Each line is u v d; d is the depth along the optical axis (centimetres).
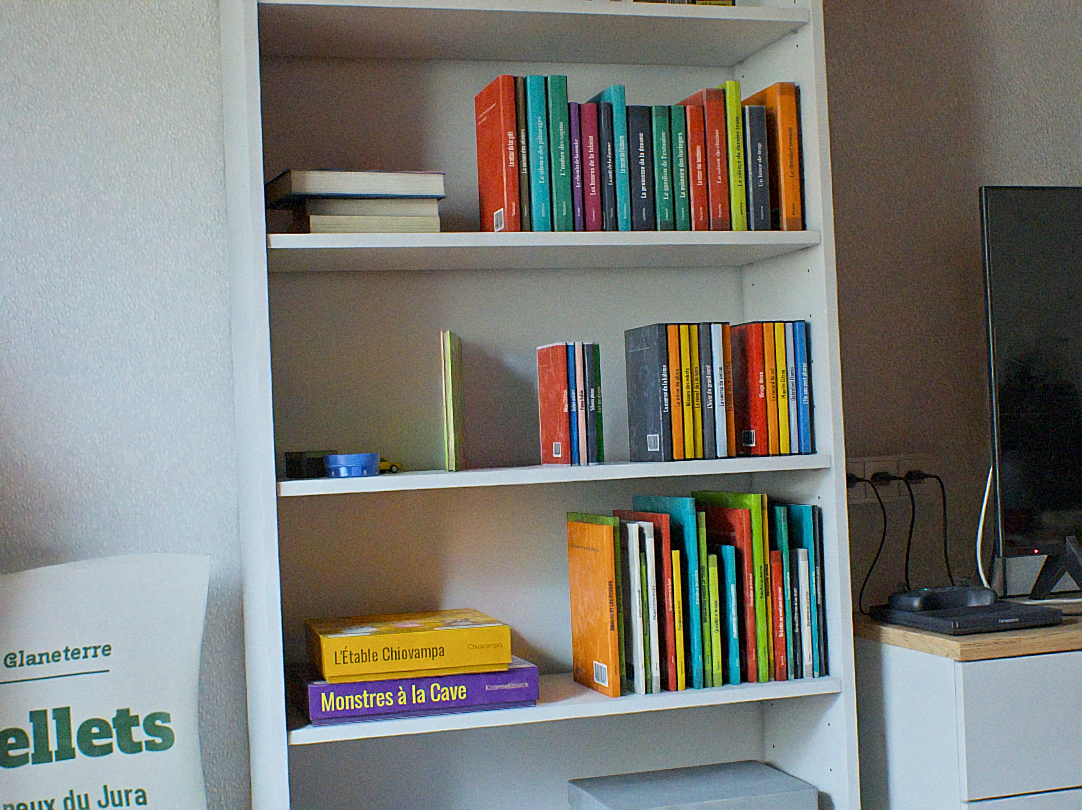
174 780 211.1
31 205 220.9
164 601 214.0
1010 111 265.9
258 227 198.6
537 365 225.0
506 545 235.6
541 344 238.0
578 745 237.9
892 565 257.1
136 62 225.5
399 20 211.7
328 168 229.7
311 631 214.6
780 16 220.4
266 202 218.6
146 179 225.5
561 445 215.4
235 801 226.5
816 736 228.2
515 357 236.8
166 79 226.7
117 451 223.3
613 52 234.9
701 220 220.2
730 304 246.9
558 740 237.0
